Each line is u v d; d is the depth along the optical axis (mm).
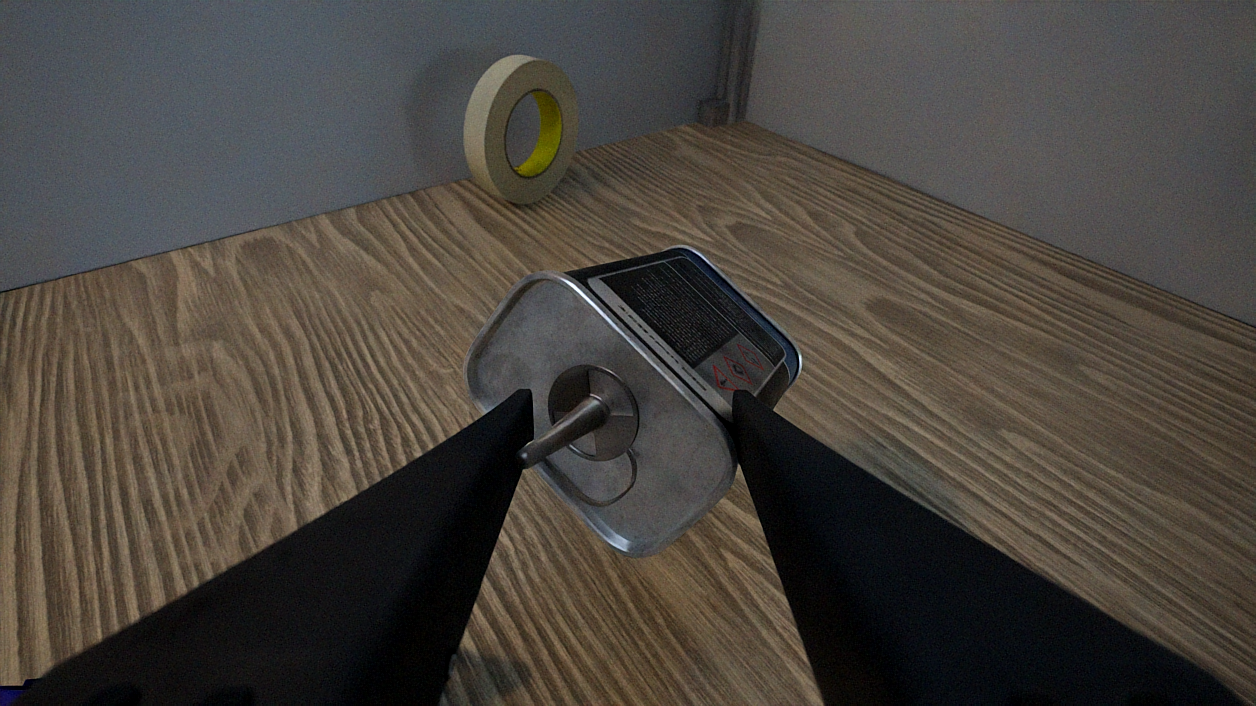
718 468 152
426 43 571
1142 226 529
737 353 194
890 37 641
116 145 474
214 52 481
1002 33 560
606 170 692
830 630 80
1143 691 57
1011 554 326
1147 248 532
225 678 59
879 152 696
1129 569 321
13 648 273
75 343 434
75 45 433
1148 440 394
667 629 289
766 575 312
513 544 321
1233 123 462
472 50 599
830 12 683
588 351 160
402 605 73
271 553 81
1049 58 539
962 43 589
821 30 699
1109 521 344
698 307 203
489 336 169
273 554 81
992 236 599
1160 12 472
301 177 565
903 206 644
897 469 369
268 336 447
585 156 720
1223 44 452
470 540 99
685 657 279
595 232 581
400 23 549
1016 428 398
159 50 461
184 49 470
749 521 337
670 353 163
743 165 715
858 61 678
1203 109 473
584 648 281
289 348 437
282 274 510
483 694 265
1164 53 479
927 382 430
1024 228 604
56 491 338
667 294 193
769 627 291
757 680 273
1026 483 363
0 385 400
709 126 807
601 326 157
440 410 395
